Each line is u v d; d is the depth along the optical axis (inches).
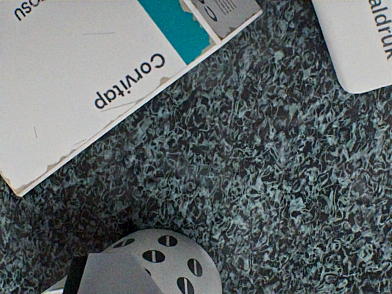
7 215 13.84
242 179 12.51
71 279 3.55
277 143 12.18
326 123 11.89
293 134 12.08
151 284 3.44
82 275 3.60
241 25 10.29
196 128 12.45
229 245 12.92
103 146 12.95
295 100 11.91
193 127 12.45
